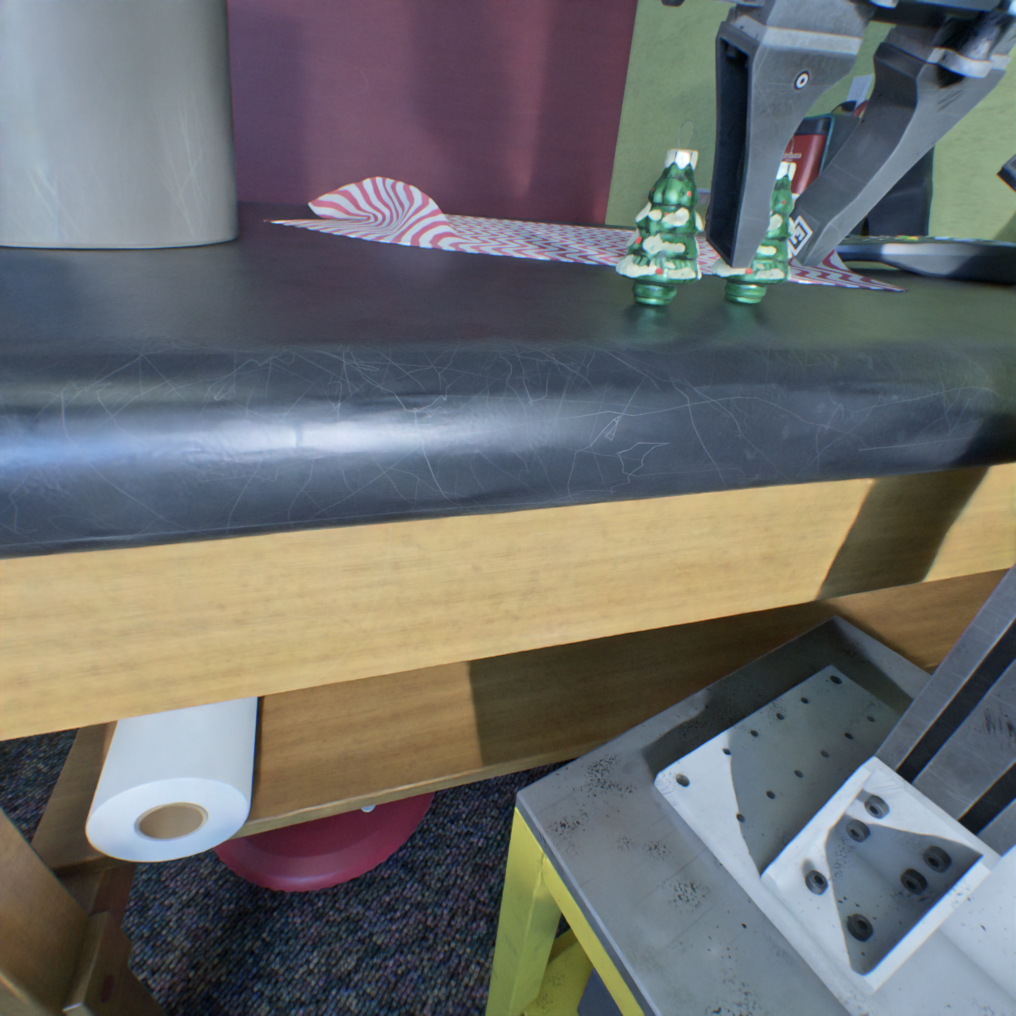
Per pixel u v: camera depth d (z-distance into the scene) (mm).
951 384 227
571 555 269
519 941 407
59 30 216
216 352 154
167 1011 588
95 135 239
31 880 340
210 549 211
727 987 264
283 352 159
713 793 339
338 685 574
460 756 514
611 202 3109
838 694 416
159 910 666
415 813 746
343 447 160
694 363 195
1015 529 378
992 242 440
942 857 263
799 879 293
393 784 486
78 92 228
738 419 199
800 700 408
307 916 672
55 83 223
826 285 352
